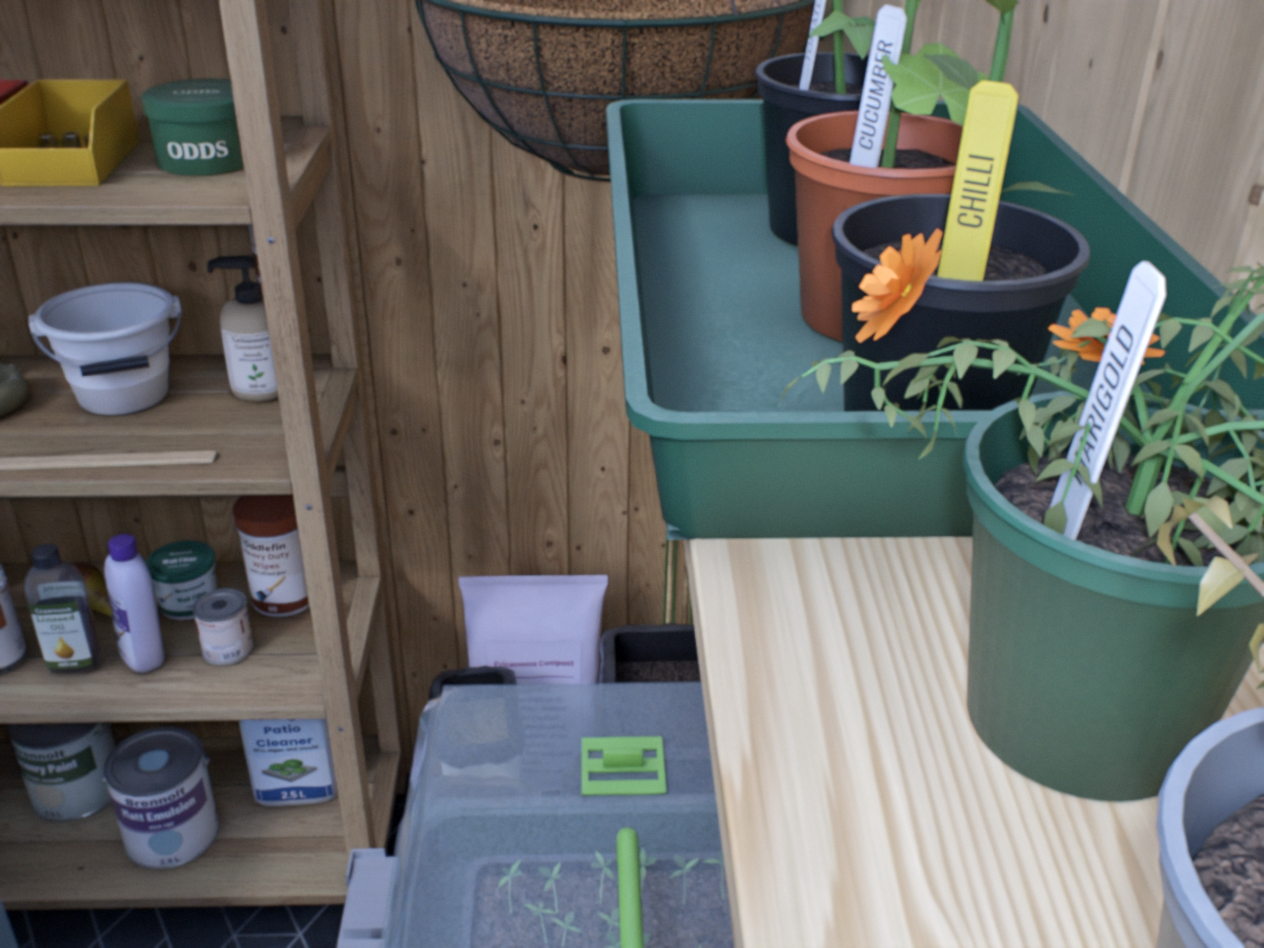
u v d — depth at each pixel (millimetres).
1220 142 533
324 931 2040
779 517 453
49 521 2023
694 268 670
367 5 1628
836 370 570
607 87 1010
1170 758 341
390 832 2219
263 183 1377
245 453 1631
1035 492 348
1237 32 518
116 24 1630
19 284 1814
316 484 1579
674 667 1900
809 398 546
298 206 1498
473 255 1810
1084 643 319
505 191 1763
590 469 2005
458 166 1742
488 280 1831
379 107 1697
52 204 1390
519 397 1933
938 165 579
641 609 2154
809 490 445
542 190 1764
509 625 1962
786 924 316
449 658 2197
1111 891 326
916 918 318
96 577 1941
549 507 2040
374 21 1639
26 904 1962
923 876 329
